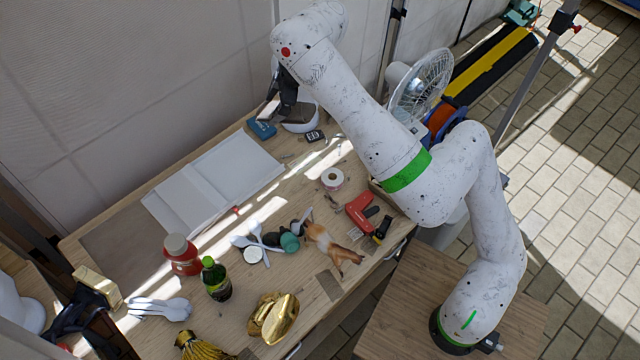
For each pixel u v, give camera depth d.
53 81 1.077
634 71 2.837
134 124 1.342
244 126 1.567
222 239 1.333
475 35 2.993
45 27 0.986
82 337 1.145
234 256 1.305
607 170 2.426
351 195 1.424
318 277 1.276
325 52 0.901
